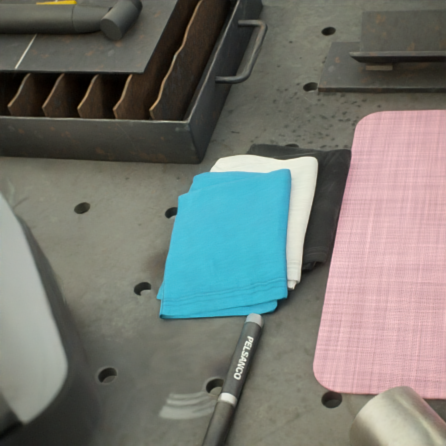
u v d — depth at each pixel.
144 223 1.054
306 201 0.996
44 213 1.093
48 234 1.070
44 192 1.117
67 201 1.100
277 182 0.999
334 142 1.084
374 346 0.891
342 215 1.005
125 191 1.093
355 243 0.977
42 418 0.265
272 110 1.140
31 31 1.183
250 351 0.900
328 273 0.961
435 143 1.050
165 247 1.025
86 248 1.045
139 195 1.085
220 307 0.949
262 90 1.168
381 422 0.773
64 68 1.139
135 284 0.998
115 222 1.063
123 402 0.903
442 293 0.917
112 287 1.001
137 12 1.155
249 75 1.124
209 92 1.113
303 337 0.915
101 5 1.212
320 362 0.890
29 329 0.255
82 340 0.961
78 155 1.138
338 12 1.242
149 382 0.912
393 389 0.789
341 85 1.134
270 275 0.946
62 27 1.165
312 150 1.070
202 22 1.194
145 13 1.183
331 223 0.988
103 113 1.146
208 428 0.851
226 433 0.852
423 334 0.890
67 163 1.144
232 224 0.987
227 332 0.935
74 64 1.140
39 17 1.168
